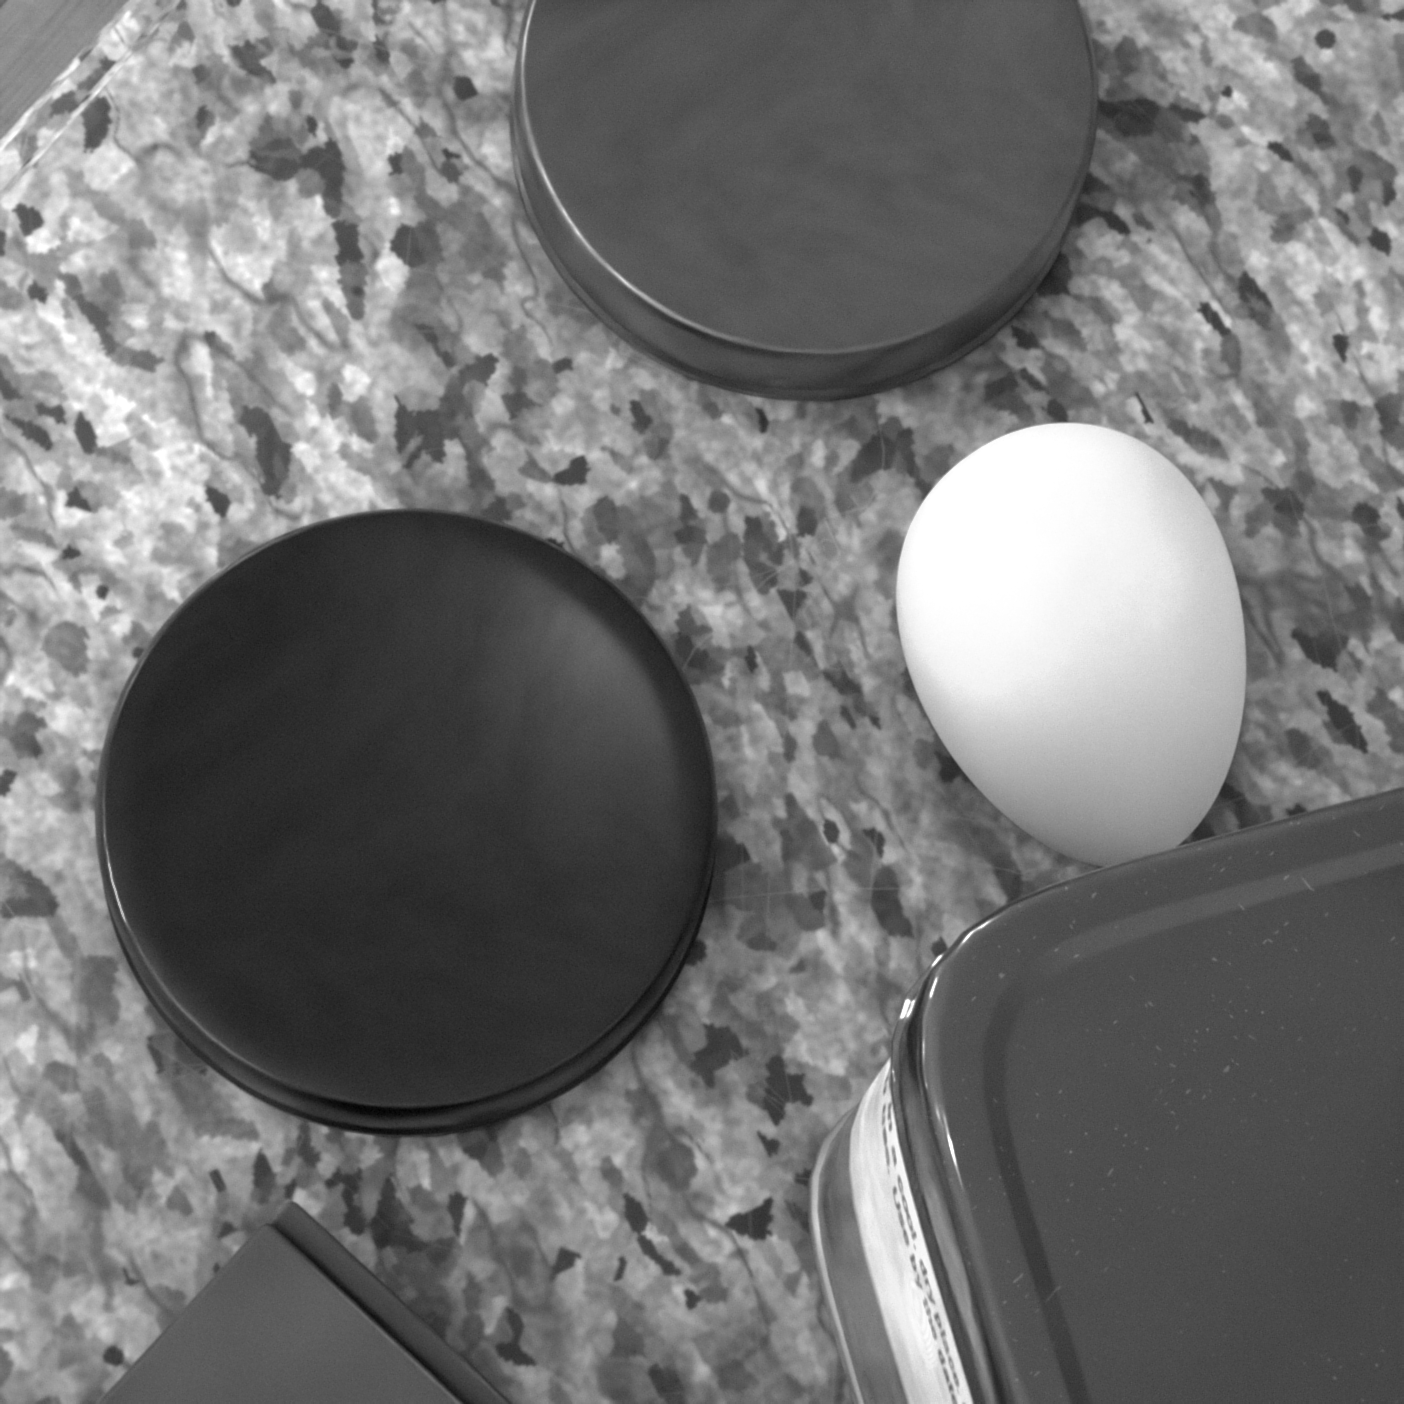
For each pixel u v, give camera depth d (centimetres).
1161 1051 34.5
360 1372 42.1
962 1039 34.3
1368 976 34.8
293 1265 42.4
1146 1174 34.2
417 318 48.4
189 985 44.4
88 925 46.0
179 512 47.5
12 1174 45.2
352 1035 44.4
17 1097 45.4
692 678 47.4
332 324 48.3
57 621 47.0
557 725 45.6
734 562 47.8
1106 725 43.7
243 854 44.9
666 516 47.9
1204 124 49.9
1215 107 49.9
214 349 48.1
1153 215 49.5
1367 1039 34.7
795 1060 46.1
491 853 45.1
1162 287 49.2
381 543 46.0
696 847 45.2
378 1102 44.2
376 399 48.1
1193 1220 34.1
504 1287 45.2
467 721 45.6
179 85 49.1
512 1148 45.6
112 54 49.6
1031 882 46.9
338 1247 42.8
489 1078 44.3
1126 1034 34.5
